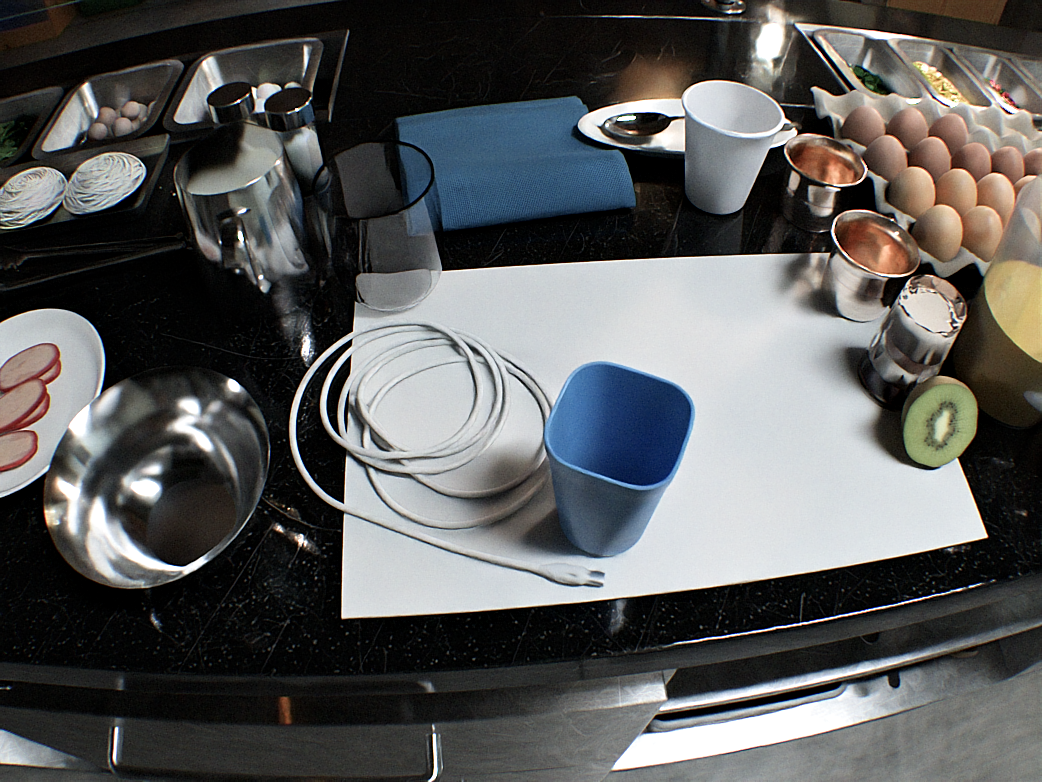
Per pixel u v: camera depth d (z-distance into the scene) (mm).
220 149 493
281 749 544
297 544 415
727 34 793
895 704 1045
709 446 454
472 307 523
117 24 2886
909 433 430
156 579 333
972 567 400
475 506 430
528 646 381
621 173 571
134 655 368
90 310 528
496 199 561
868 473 441
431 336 501
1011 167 580
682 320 516
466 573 405
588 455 416
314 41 770
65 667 362
